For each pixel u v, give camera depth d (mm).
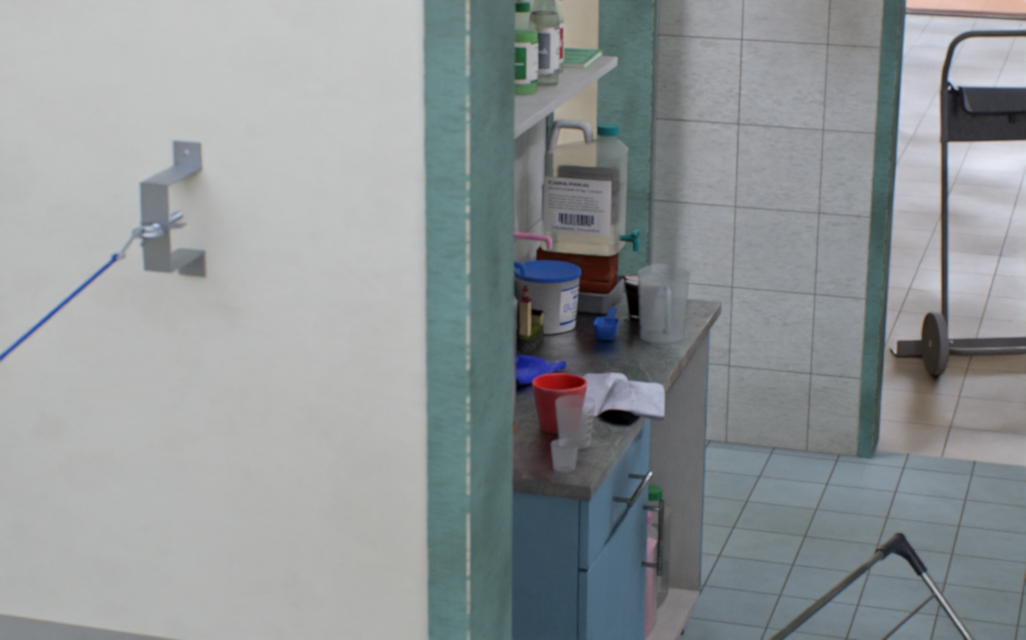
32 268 2333
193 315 2292
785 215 6161
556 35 4435
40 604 2465
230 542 2364
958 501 5984
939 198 9394
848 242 6130
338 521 2316
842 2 5931
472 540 2278
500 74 2217
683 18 6076
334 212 2207
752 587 5415
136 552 2404
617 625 4172
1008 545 5687
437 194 2159
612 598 4104
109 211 2284
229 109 2207
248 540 2357
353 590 2336
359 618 2345
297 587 2356
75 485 2401
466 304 2186
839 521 5837
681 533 5103
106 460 2379
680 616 4999
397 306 2218
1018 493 6045
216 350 2297
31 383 2378
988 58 12767
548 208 4802
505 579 2424
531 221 4980
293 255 2236
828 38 5972
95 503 2401
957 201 9344
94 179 2278
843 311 6196
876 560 3180
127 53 2222
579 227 4792
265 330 2272
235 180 2229
